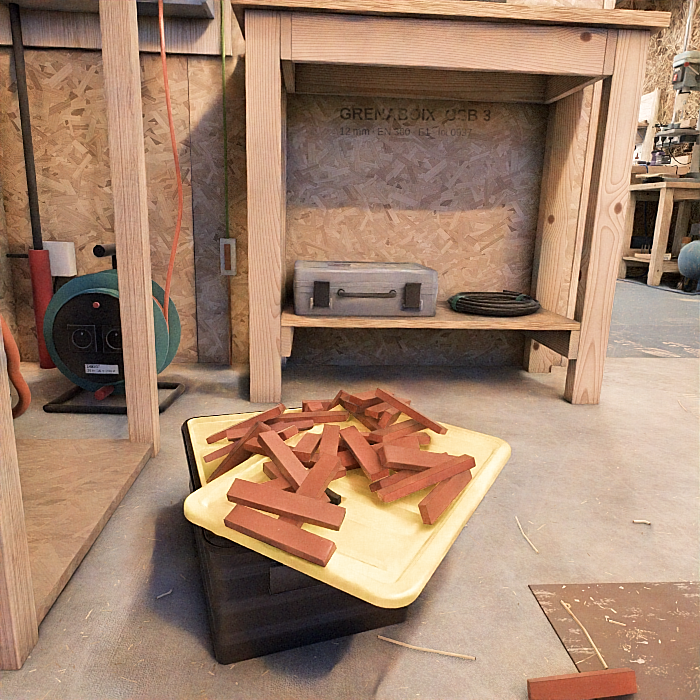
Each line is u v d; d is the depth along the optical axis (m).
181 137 1.488
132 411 0.974
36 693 0.507
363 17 1.130
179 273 1.570
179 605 0.626
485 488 0.579
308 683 0.526
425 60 1.157
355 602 0.575
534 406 1.335
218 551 0.488
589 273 1.285
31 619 0.553
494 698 0.516
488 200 1.580
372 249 1.590
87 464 0.898
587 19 1.138
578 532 0.796
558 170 1.501
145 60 1.439
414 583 0.433
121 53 0.843
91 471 0.875
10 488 0.511
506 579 0.687
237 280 1.585
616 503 0.882
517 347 1.688
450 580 0.682
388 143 1.526
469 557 0.730
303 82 1.428
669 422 1.251
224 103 1.450
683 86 3.945
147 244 0.936
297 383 1.465
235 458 0.646
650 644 0.585
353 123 1.508
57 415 1.191
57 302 1.194
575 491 0.918
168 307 1.286
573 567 0.715
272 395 1.303
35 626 0.561
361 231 1.577
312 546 0.440
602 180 1.238
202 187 1.521
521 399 1.384
